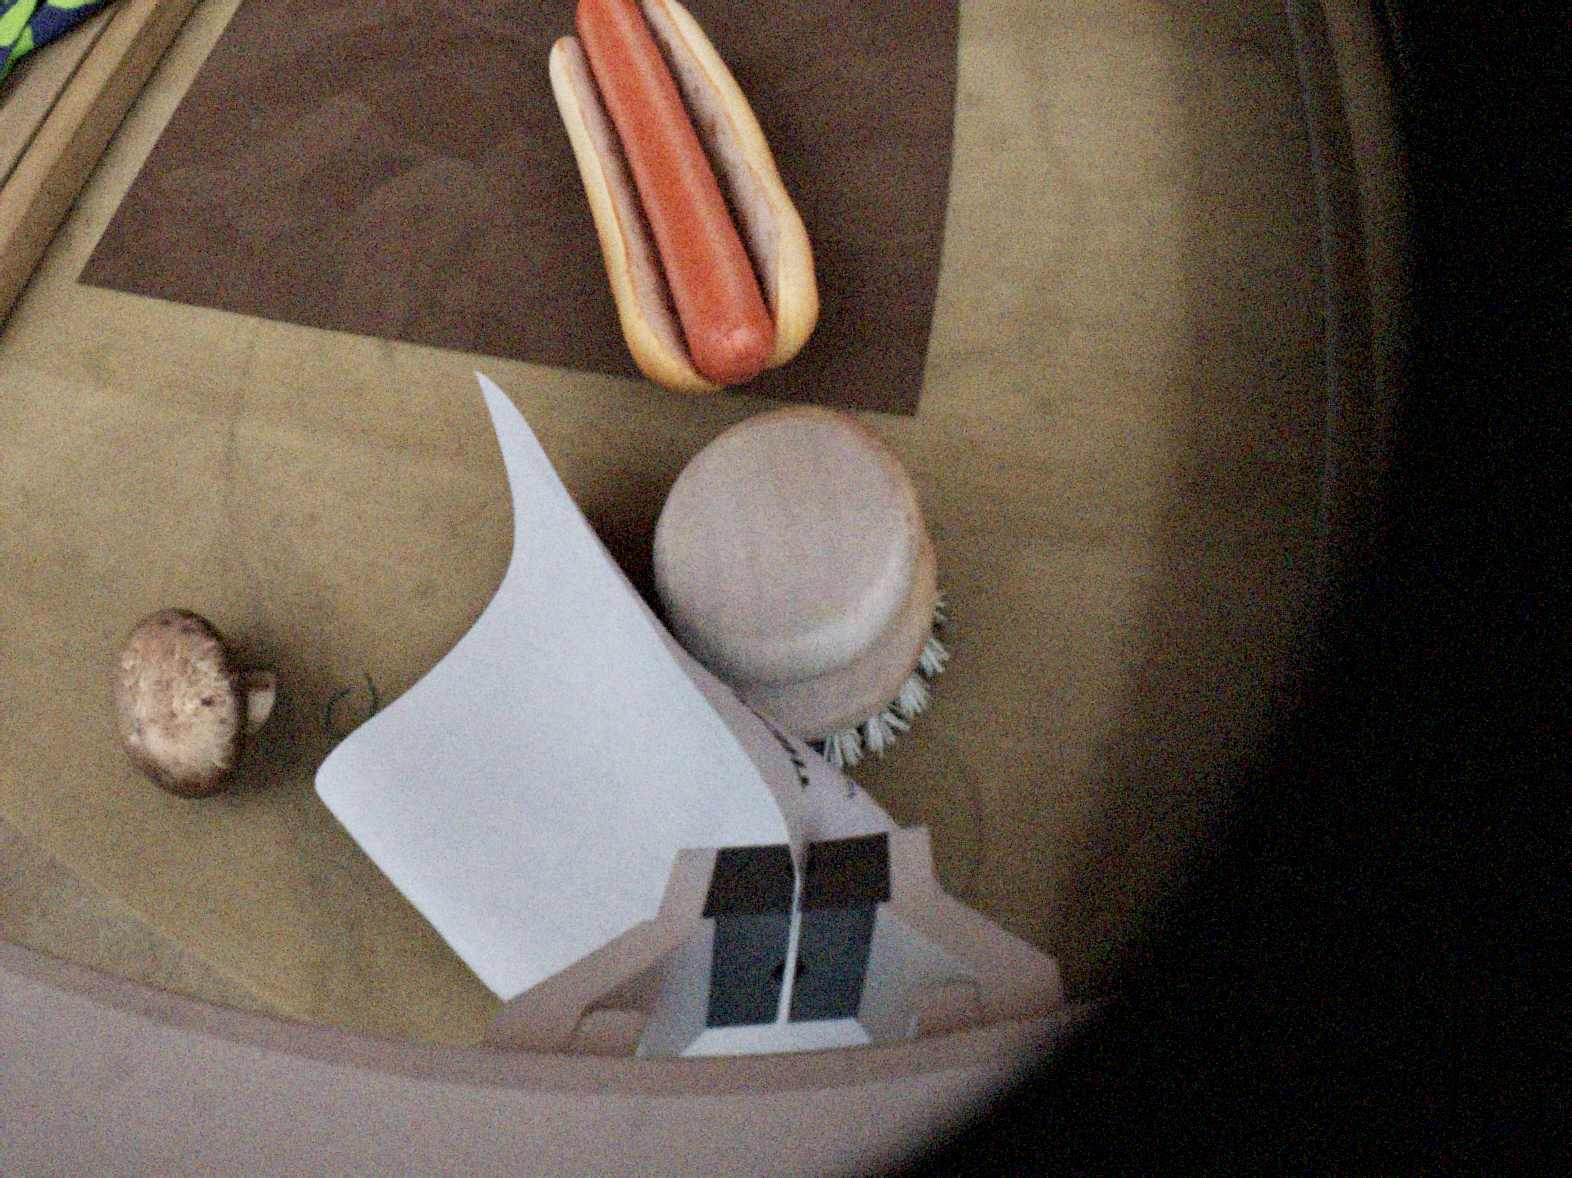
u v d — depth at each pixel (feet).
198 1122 0.164
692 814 0.522
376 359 0.967
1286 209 0.516
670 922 0.259
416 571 0.811
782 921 0.245
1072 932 0.362
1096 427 0.556
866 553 0.395
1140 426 0.533
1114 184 0.638
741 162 0.757
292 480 0.933
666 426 0.769
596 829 0.561
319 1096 0.172
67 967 0.240
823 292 0.752
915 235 0.729
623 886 0.518
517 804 0.601
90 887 2.944
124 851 0.772
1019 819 0.438
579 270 0.899
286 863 0.700
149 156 1.359
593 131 0.854
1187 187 0.591
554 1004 0.224
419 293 0.982
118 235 1.292
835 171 0.806
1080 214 0.647
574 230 0.927
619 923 0.498
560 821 0.578
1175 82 0.638
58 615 0.978
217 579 0.908
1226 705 0.379
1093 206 0.642
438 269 0.987
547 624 0.693
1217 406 0.495
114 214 1.324
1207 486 0.473
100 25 1.513
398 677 0.760
